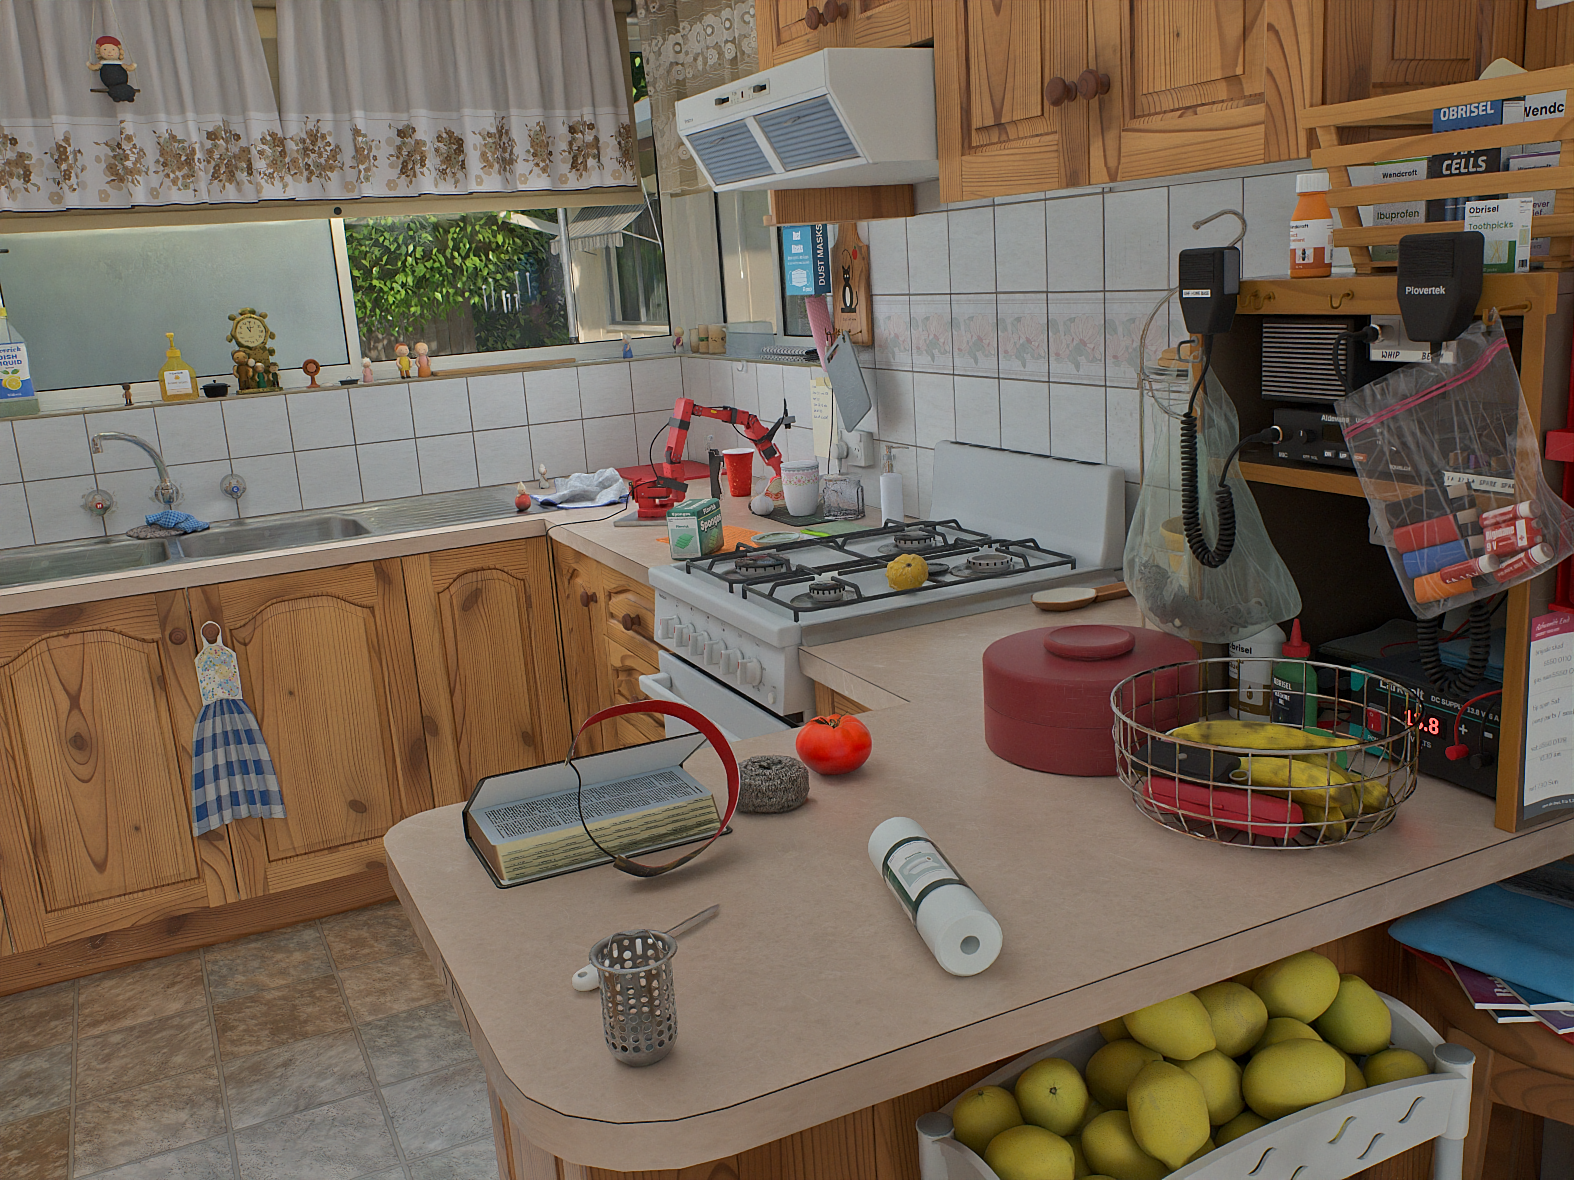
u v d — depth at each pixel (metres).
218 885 3.093
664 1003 0.968
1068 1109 1.198
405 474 3.702
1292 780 1.255
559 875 1.301
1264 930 1.126
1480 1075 1.385
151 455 3.352
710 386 3.825
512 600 3.270
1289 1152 1.187
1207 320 1.437
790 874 1.271
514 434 3.811
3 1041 2.811
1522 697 1.223
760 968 1.105
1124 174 1.700
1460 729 1.337
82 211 3.252
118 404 3.466
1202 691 1.447
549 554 3.289
